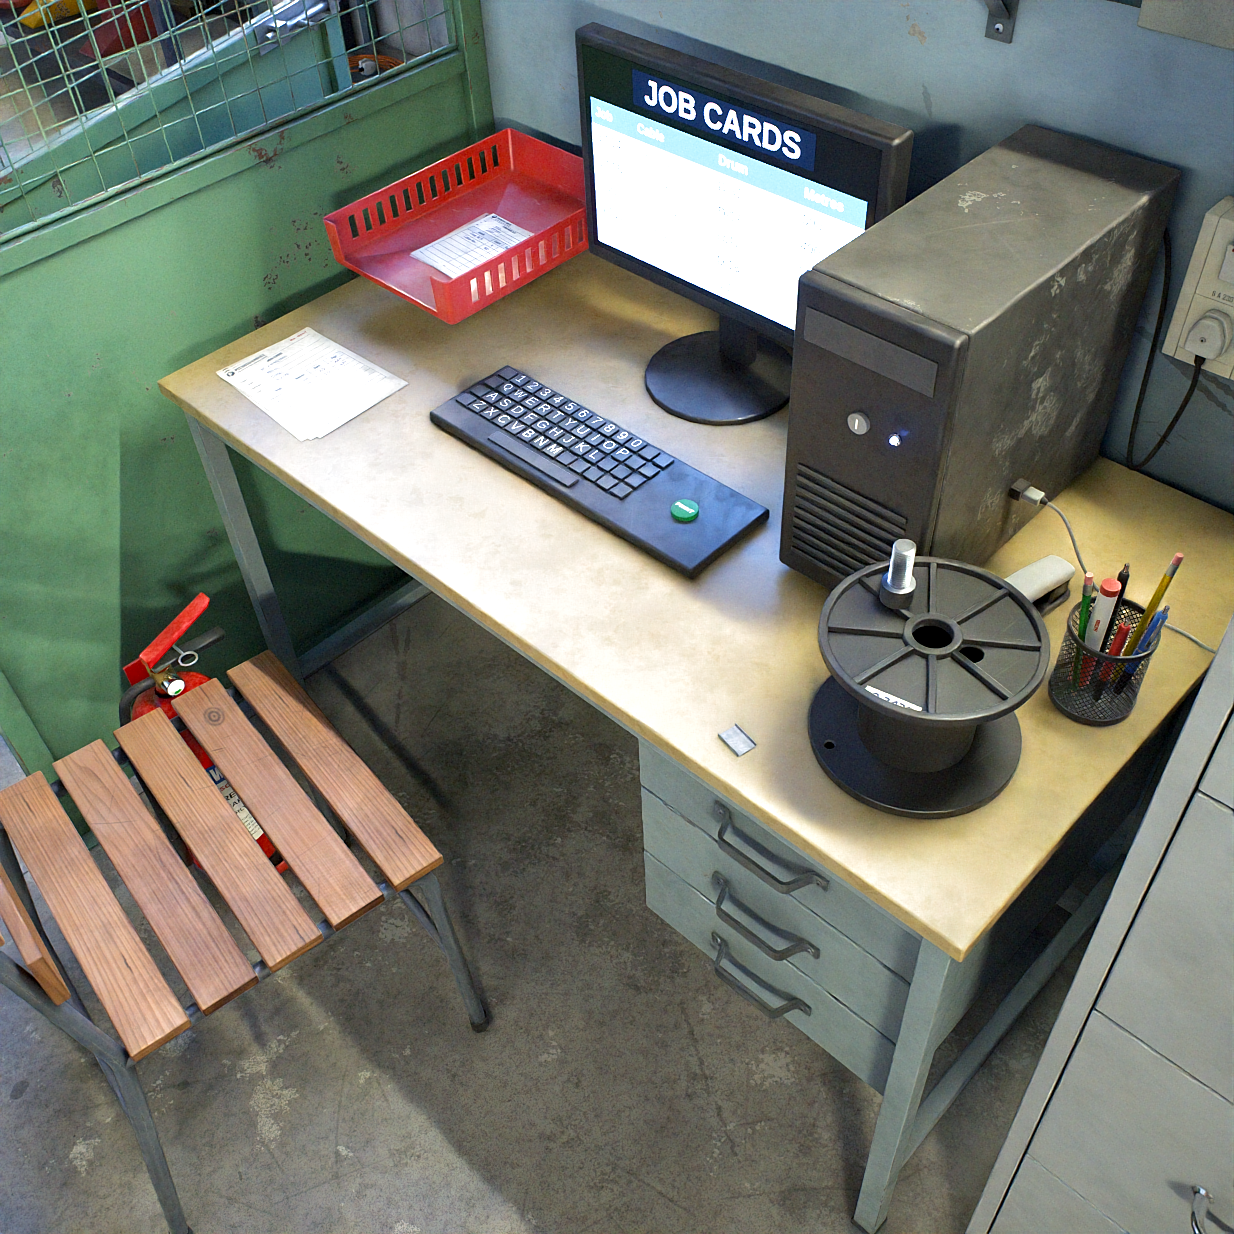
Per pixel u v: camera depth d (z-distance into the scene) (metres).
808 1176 1.682
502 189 1.877
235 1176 1.715
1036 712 1.243
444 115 1.950
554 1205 1.670
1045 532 1.420
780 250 1.435
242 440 1.599
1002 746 1.203
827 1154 1.701
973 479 1.229
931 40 1.403
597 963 1.908
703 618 1.350
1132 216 1.197
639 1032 1.830
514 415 1.579
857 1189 1.668
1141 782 1.655
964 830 1.153
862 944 1.290
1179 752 0.886
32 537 1.783
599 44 1.459
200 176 1.690
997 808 1.168
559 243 1.706
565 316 1.762
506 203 1.848
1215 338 1.285
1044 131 1.304
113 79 3.709
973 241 1.165
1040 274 1.122
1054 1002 1.836
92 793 1.594
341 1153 1.729
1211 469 1.451
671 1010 1.851
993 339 1.101
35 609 1.844
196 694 1.701
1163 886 0.973
